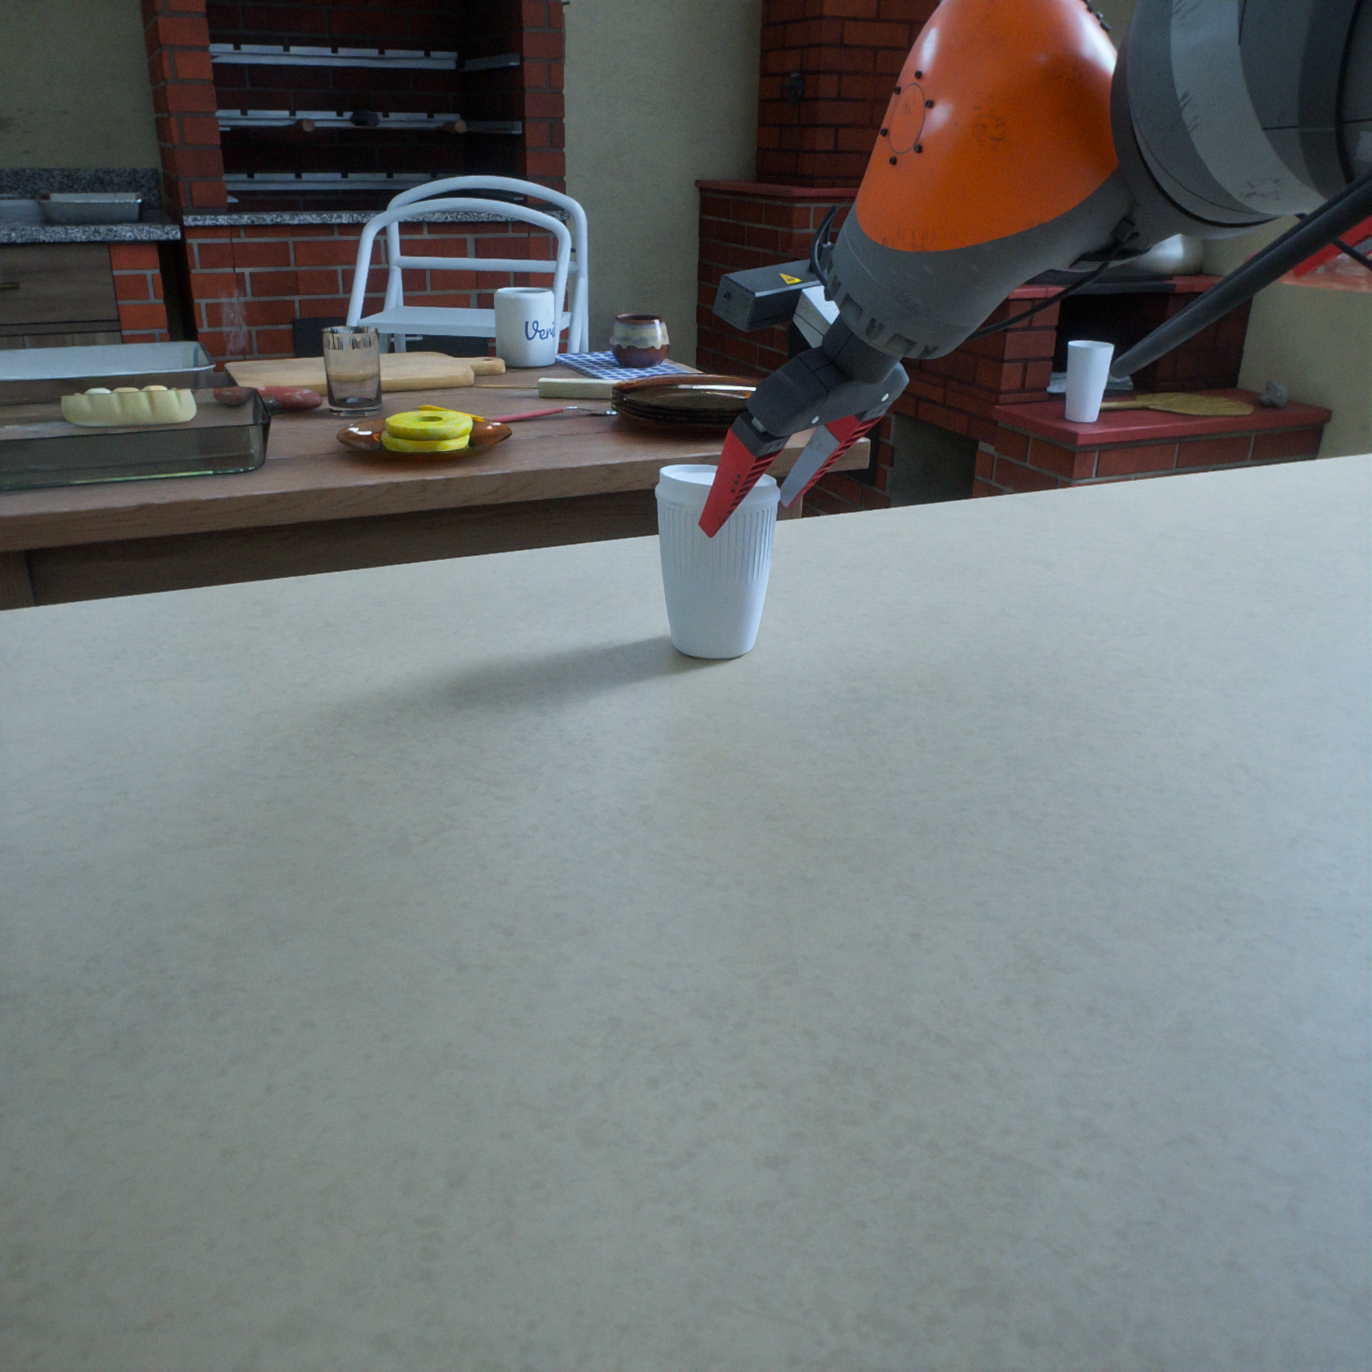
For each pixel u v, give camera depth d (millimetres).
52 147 3202
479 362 1838
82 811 741
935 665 965
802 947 629
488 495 1337
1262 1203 481
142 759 802
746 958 620
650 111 3762
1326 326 2741
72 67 3156
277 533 1327
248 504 1242
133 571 1284
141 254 2843
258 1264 448
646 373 1858
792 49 3482
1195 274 2949
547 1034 566
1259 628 1049
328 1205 474
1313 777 805
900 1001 591
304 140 3334
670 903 663
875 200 715
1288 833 740
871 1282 446
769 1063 550
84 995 585
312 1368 411
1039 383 2752
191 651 967
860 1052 558
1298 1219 474
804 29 3404
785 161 3602
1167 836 734
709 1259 454
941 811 757
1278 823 750
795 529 1288
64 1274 443
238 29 3181
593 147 3736
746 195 3638
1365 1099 535
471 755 815
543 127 3065
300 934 632
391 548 1382
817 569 1172
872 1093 534
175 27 2689
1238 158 527
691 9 3698
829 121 3427
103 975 599
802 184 3535
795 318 828
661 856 706
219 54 2765
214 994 587
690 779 790
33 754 806
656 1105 526
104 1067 541
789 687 922
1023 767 812
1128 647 1005
